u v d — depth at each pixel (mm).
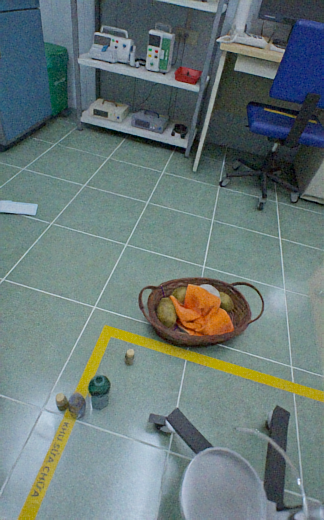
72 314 1106
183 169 2042
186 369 1019
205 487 624
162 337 1074
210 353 1076
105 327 1087
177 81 1859
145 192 1767
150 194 1760
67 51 2242
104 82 2328
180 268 1360
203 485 626
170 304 1038
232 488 630
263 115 1626
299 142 1561
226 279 1354
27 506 714
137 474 791
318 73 1291
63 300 1144
